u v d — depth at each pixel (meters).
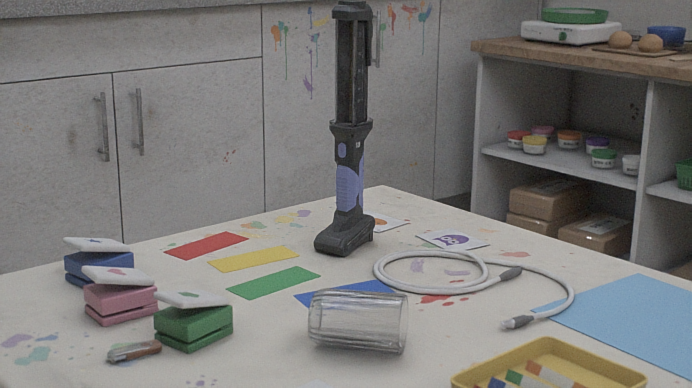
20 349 1.006
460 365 0.977
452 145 3.091
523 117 3.056
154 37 2.277
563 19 2.734
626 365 0.981
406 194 1.586
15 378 0.943
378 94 2.816
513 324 1.059
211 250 1.305
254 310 1.110
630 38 2.608
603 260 1.284
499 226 1.423
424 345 1.022
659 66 2.363
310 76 2.626
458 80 3.039
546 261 1.278
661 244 2.647
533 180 3.171
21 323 1.070
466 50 3.032
